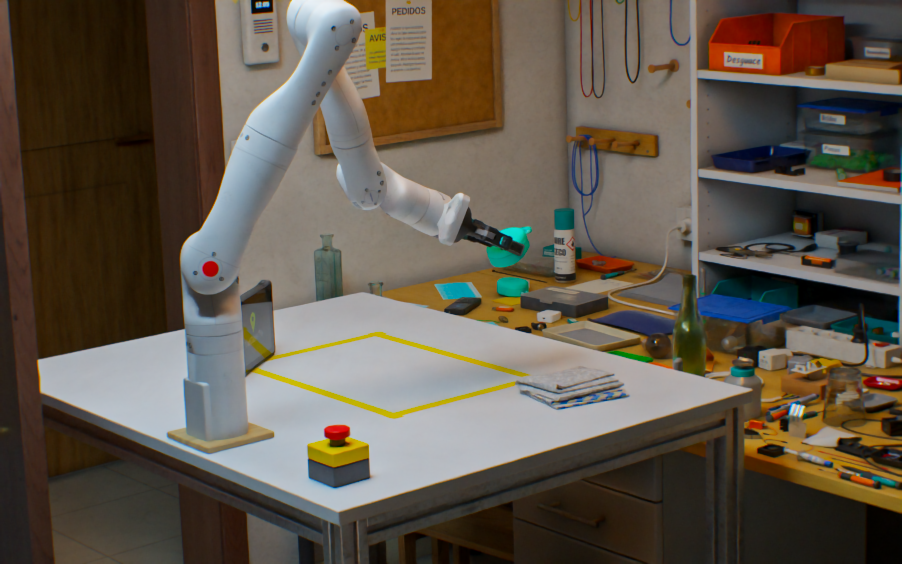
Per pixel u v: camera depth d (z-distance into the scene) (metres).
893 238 4.396
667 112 4.912
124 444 3.257
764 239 4.513
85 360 3.634
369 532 2.800
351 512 2.753
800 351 4.112
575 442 3.020
